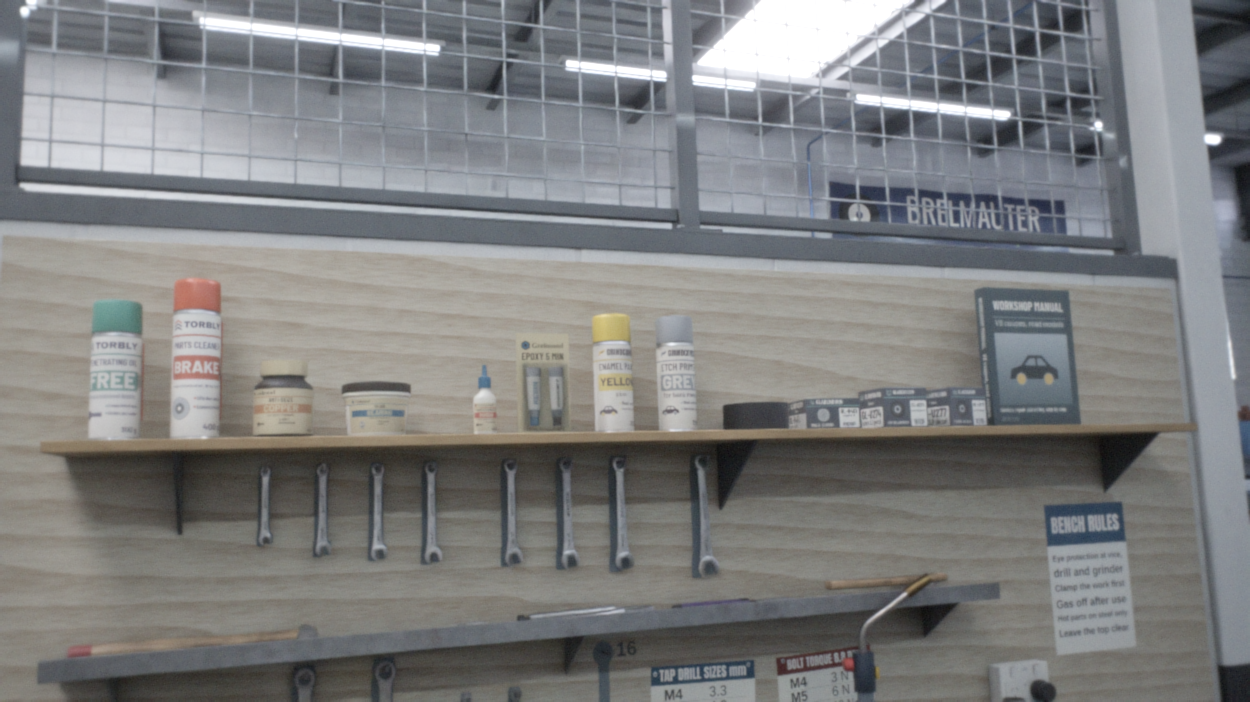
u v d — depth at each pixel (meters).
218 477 1.538
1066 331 2.015
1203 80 7.455
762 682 1.801
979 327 1.970
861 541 1.909
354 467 1.609
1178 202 2.332
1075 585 2.067
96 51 6.313
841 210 8.055
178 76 6.461
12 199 1.512
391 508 1.620
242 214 1.623
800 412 1.788
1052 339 2.000
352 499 1.601
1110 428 1.929
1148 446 2.184
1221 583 2.221
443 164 6.986
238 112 1.712
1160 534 2.163
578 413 1.750
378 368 1.643
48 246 1.501
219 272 1.578
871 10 6.163
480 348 1.705
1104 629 2.077
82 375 1.493
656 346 1.817
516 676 1.653
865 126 8.189
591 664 1.698
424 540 1.631
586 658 1.697
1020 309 1.984
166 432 1.522
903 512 1.949
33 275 1.489
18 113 1.586
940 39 6.589
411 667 1.598
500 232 1.768
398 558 1.613
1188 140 2.370
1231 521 2.256
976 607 1.977
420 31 5.356
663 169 7.569
